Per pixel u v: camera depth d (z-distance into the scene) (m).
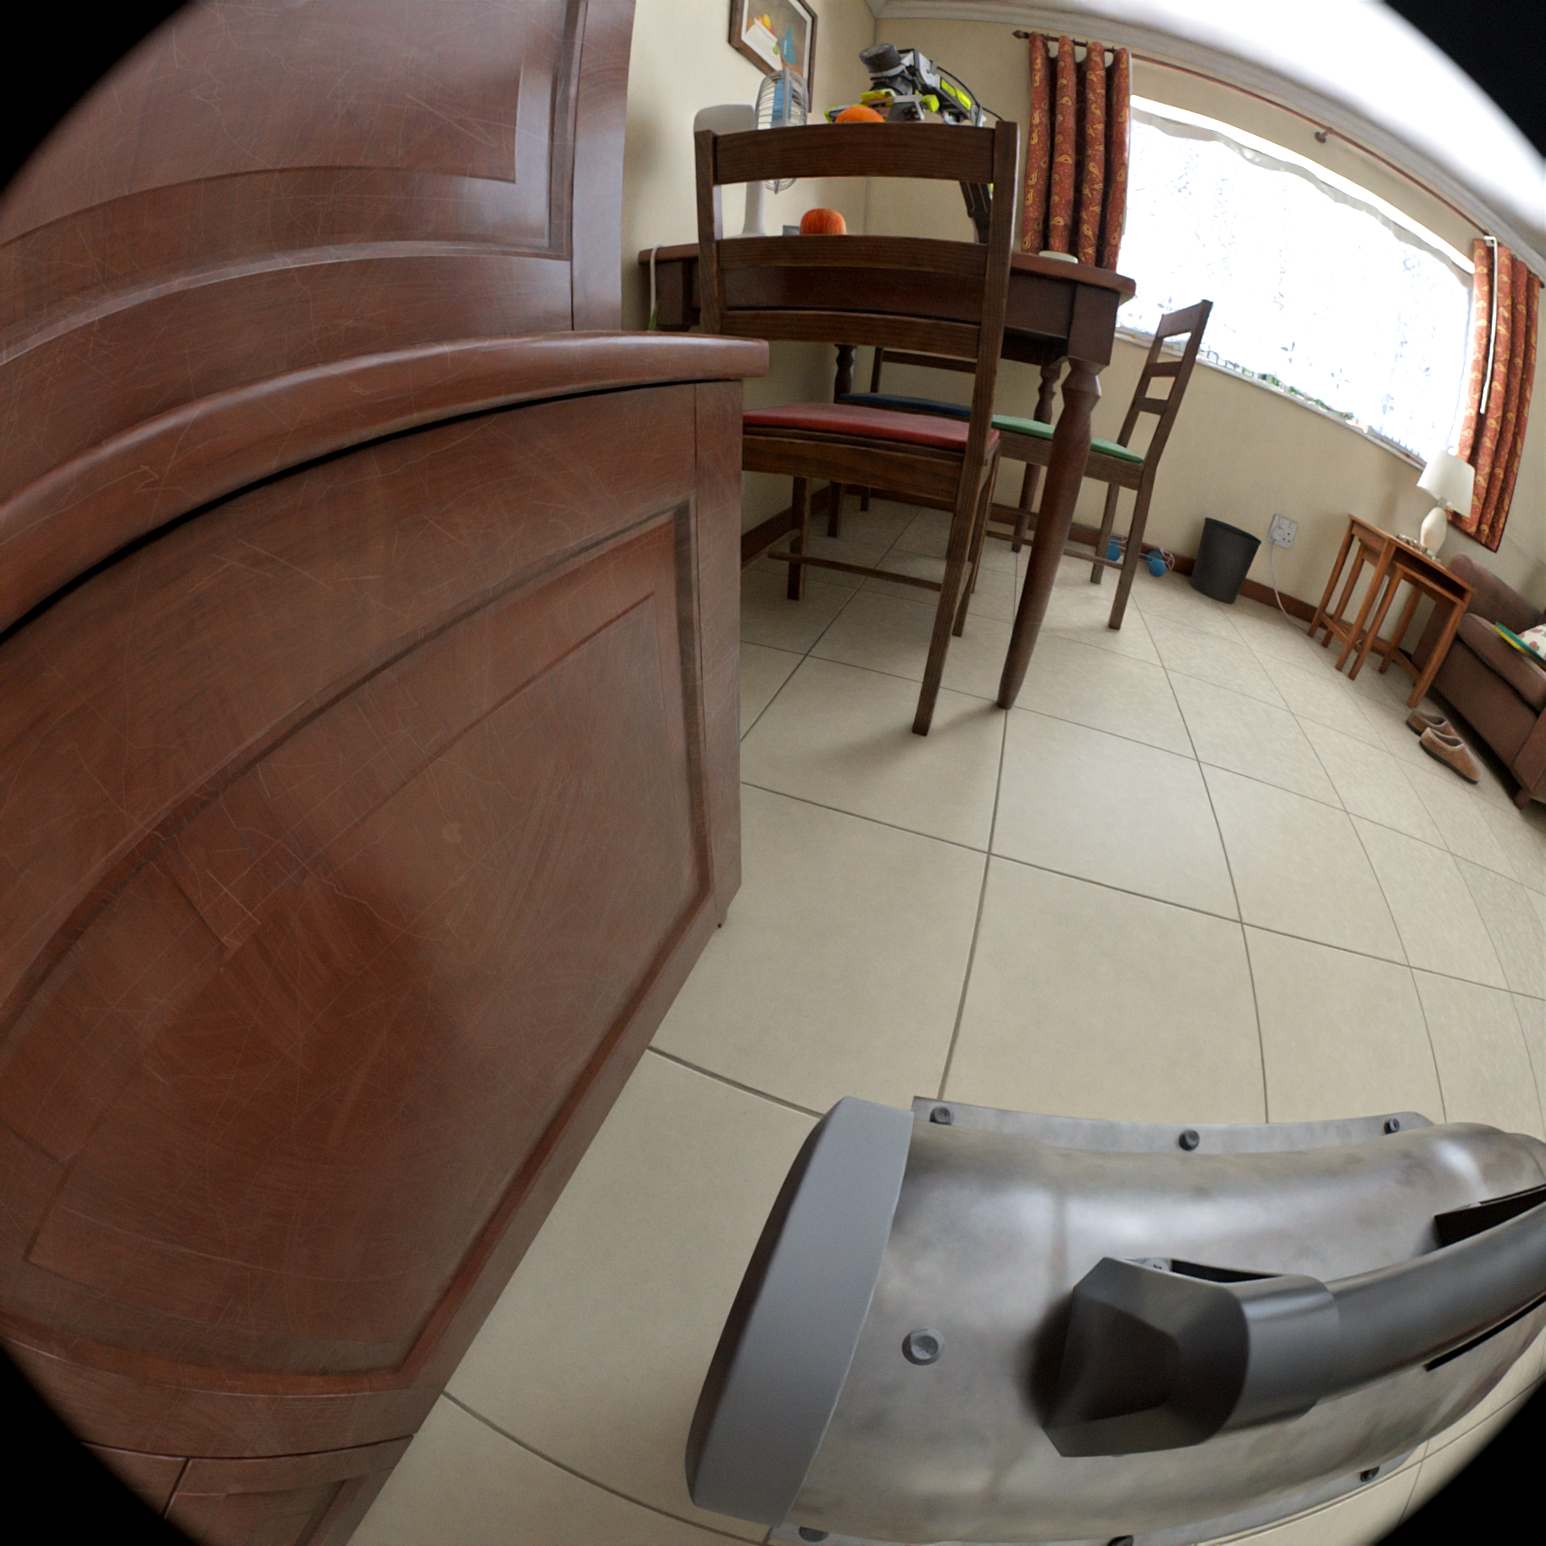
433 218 0.150
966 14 0.759
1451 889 0.645
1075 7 0.548
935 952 0.616
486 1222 0.260
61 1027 0.054
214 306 0.087
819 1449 0.099
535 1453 0.201
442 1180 0.211
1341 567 1.407
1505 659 0.893
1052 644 1.247
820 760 0.871
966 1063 0.512
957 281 0.616
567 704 0.245
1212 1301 0.069
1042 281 0.572
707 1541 0.155
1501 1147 0.087
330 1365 0.120
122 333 0.059
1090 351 0.596
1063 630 1.318
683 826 0.417
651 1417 0.248
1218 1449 0.059
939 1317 0.129
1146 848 0.747
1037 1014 0.552
